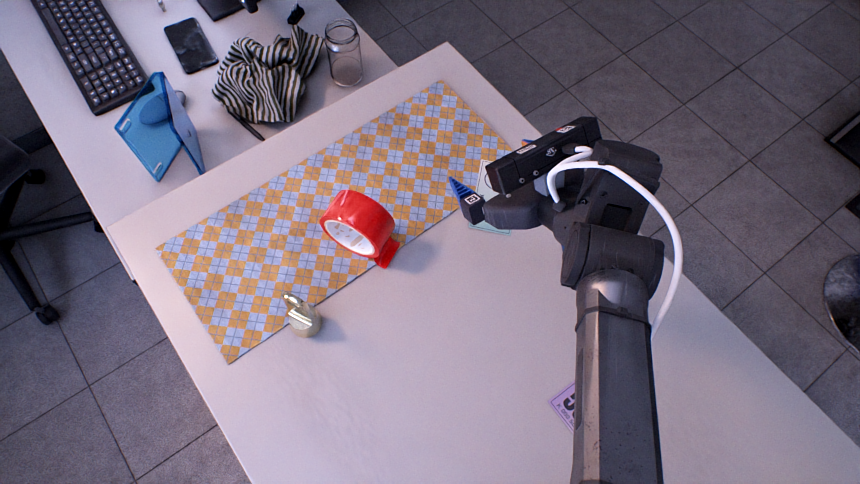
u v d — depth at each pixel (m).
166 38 1.232
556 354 0.769
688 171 2.015
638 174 0.451
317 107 1.159
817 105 2.164
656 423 0.342
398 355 0.763
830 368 1.711
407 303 0.796
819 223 1.934
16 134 1.899
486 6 2.355
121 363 1.664
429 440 0.716
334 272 0.811
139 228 0.838
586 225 0.450
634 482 0.308
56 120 1.128
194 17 1.261
